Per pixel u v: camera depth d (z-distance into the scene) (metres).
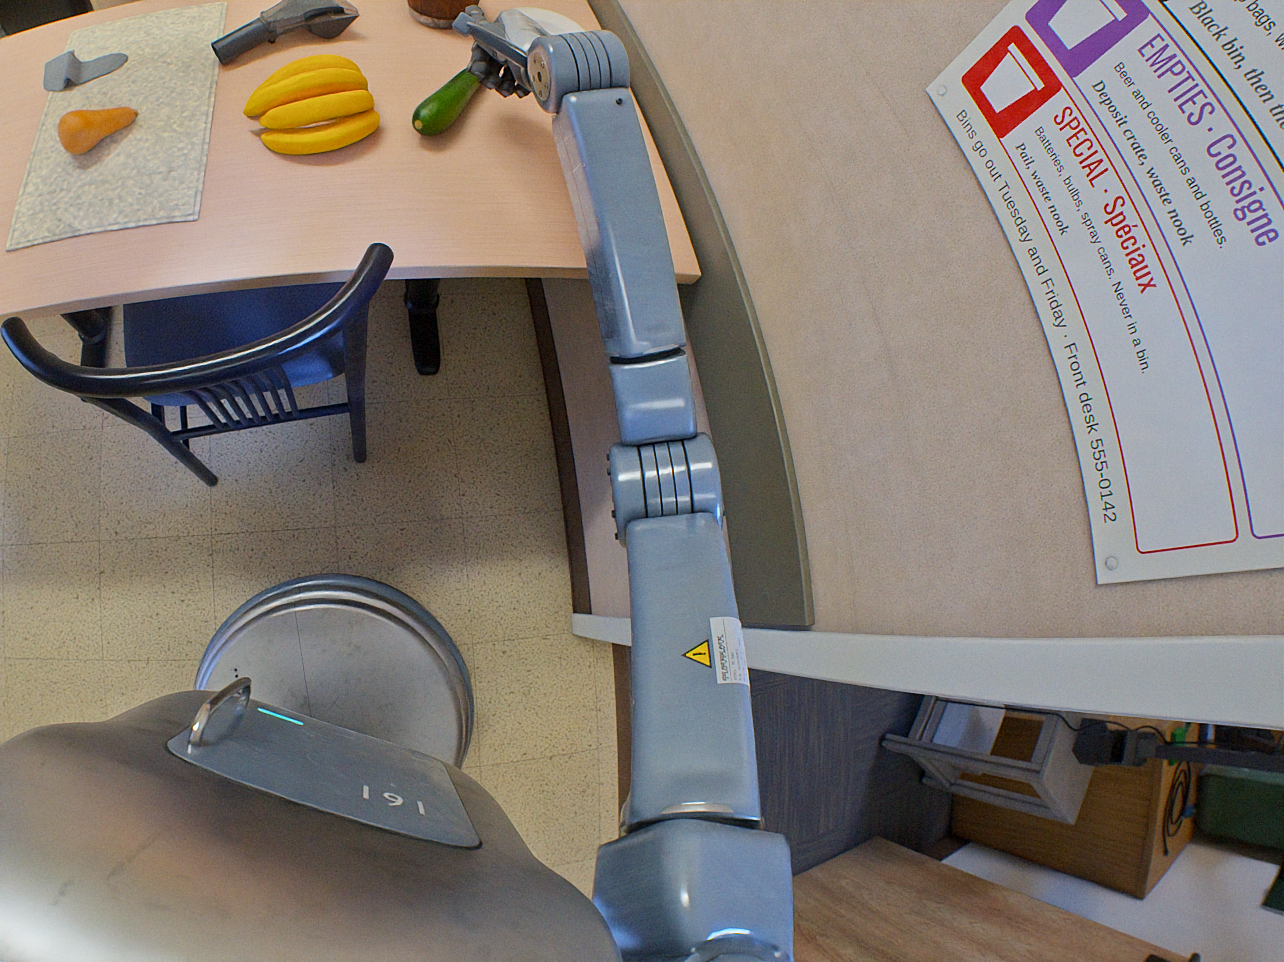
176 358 0.893
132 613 1.263
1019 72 0.160
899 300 0.349
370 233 0.634
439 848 0.236
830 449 0.467
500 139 0.666
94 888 0.147
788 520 0.526
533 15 0.695
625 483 0.484
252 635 0.982
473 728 1.214
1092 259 0.156
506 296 1.412
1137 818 0.444
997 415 0.264
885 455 0.391
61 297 0.623
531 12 0.696
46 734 0.233
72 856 0.156
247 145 0.664
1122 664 0.145
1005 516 0.261
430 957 0.156
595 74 0.391
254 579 1.279
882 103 0.301
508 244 0.632
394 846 0.228
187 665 1.241
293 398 0.919
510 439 1.339
